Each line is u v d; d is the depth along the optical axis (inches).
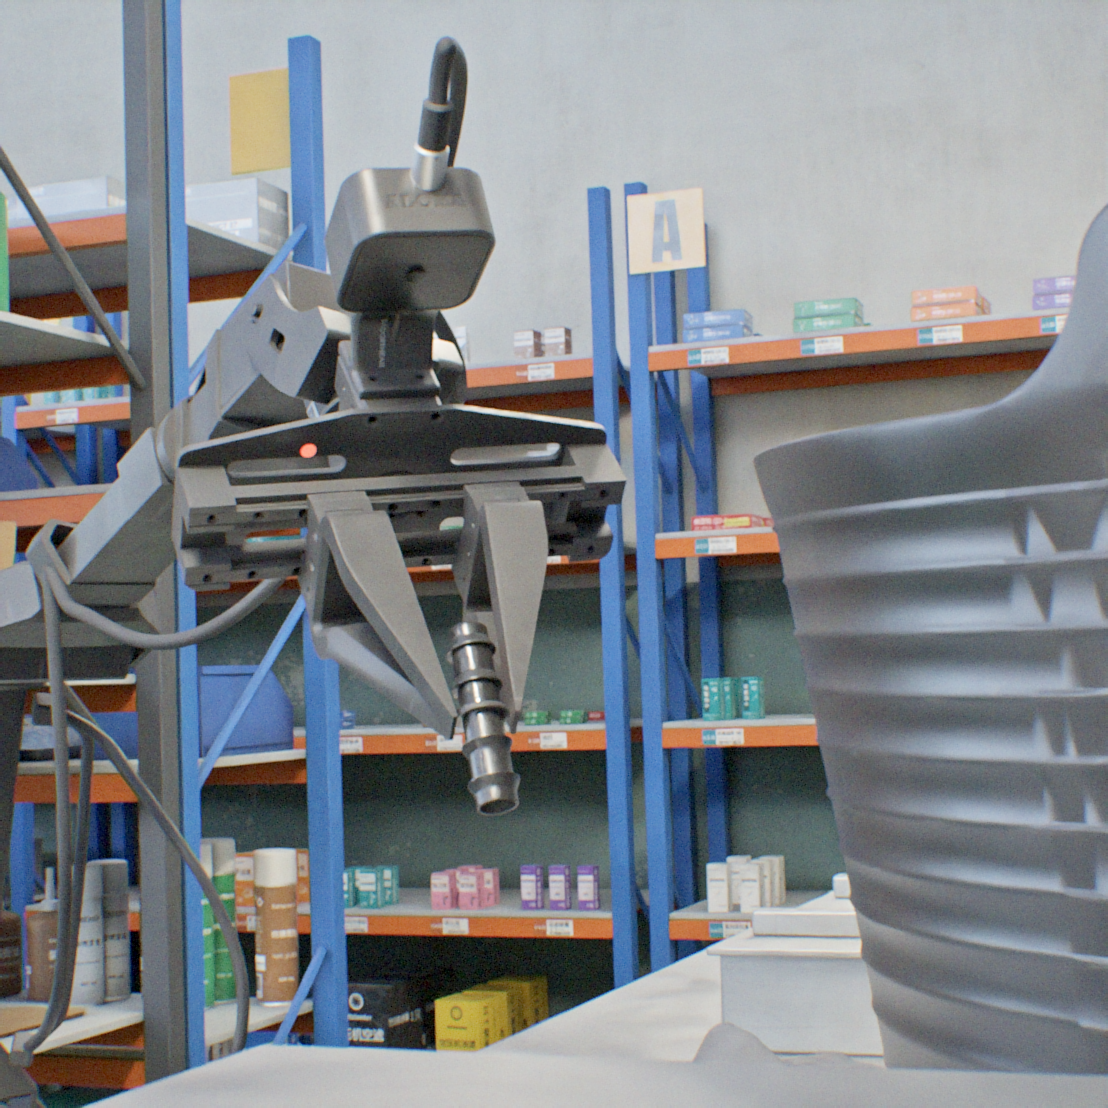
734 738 160.42
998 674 14.77
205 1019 117.33
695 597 181.06
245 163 128.24
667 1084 12.25
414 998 175.77
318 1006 122.03
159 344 107.48
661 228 164.19
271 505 26.25
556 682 185.55
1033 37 172.20
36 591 36.85
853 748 16.86
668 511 180.25
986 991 15.49
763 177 180.39
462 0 191.91
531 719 168.04
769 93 180.51
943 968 16.00
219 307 200.16
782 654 177.95
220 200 122.89
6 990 128.47
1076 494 13.95
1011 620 14.57
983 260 172.97
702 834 179.91
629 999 44.35
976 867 15.34
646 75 184.83
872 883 17.11
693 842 178.86
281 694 123.35
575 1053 38.18
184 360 109.70
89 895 123.67
